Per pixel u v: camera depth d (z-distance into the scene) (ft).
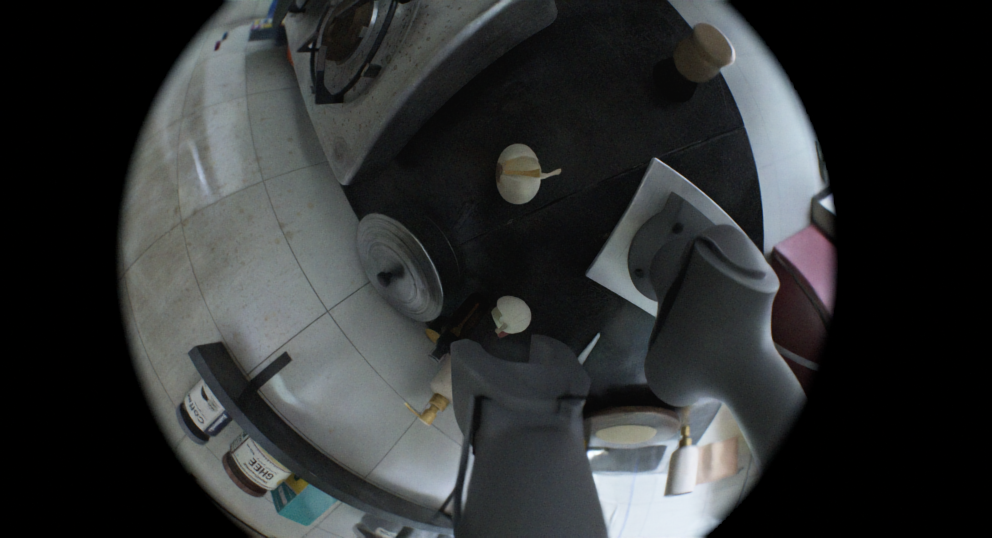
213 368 0.302
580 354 0.920
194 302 0.413
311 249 1.073
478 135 0.703
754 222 0.294
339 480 0.512
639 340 0.744
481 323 1.205
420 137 0.819
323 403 0.839
